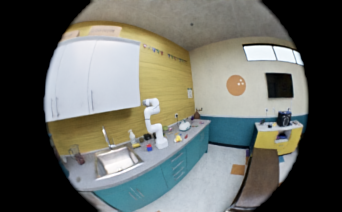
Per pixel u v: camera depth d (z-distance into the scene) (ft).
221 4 1.406
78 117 1.467
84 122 1.678
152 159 2.120
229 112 5.679
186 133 3.937
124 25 2.493
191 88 7.363
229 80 5.384
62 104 0.553
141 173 1.531
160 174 2.150
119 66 2.037
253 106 4.287
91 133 1.865
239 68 4.656
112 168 1.772
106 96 1.790
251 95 4.335
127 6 1.322
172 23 3.441
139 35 3.369
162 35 4.592
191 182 3.146
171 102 5.398
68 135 0.870
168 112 5.178
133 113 3.464
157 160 2.081
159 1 1.597
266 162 1.394
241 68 4.545
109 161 1.952
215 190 2.174
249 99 4.480
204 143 5.041
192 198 2.000
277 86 2.470
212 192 2.103
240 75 4.716
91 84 1.392
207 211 0.964
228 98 5.637
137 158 2.090
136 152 2.429
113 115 2.735
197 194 2.213
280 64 1.856
